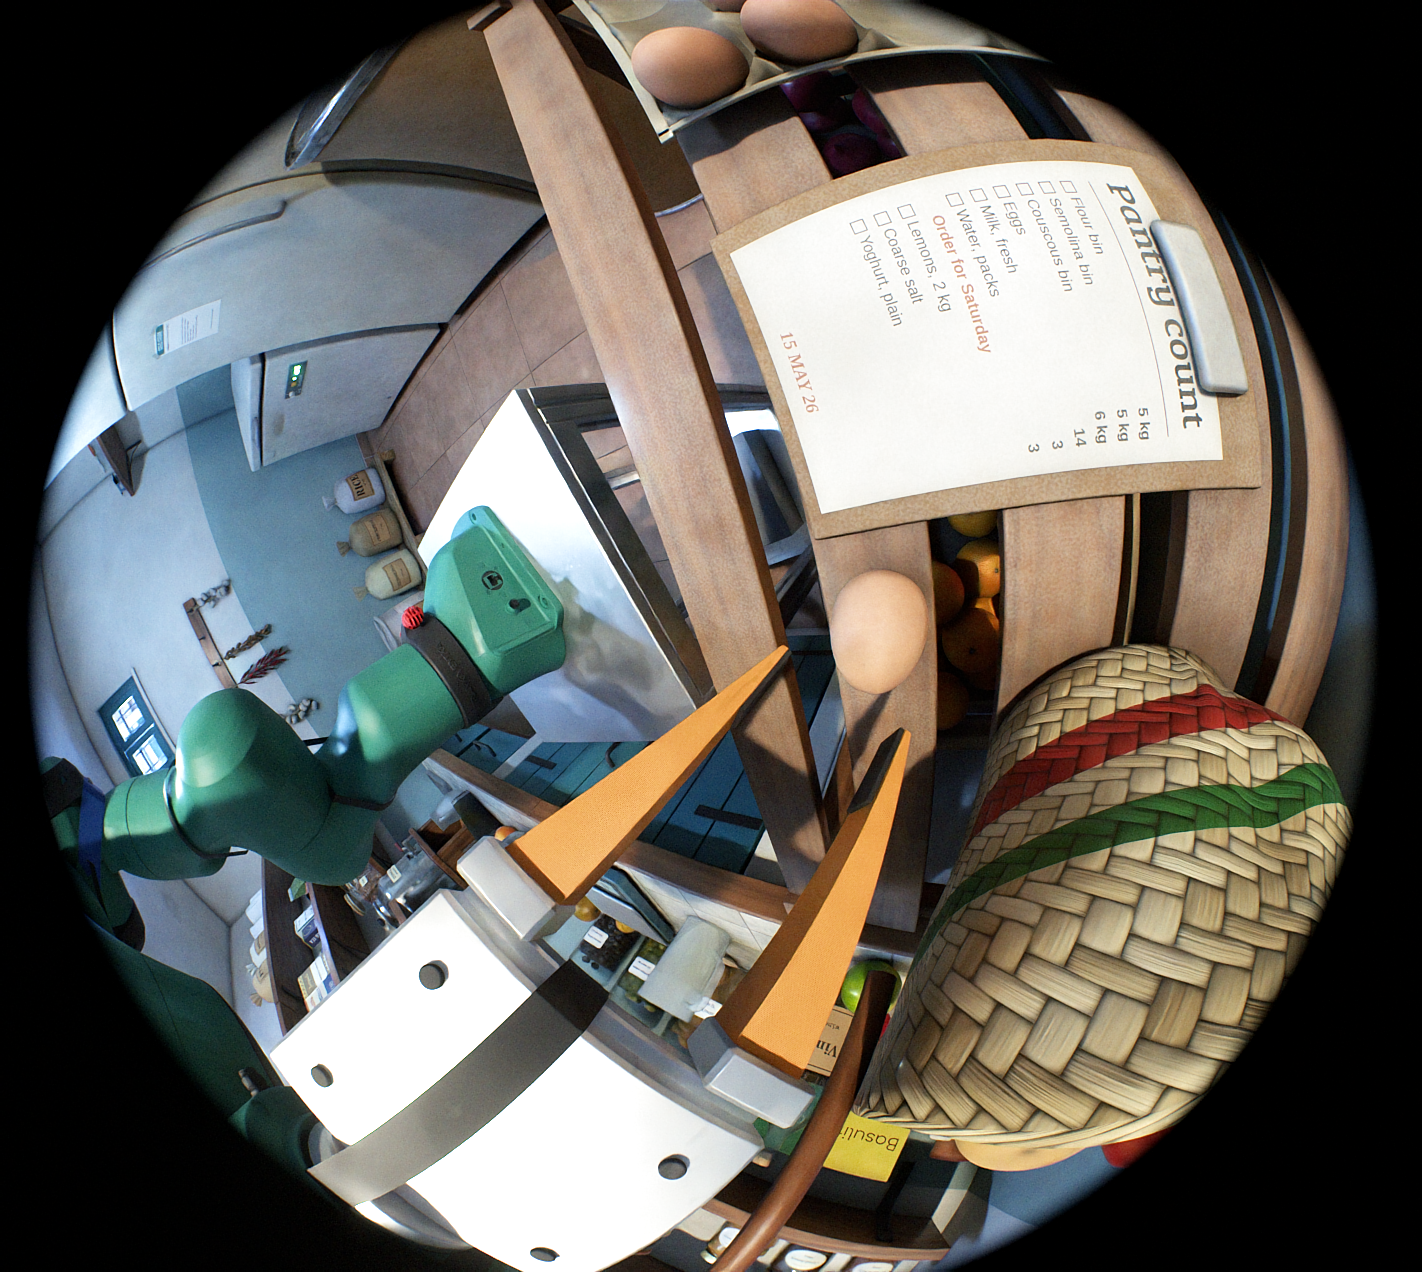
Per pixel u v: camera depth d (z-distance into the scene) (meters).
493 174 0.546
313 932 0.796
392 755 0.289
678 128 0.082
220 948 0.754
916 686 0.197
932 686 0.192
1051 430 0.106
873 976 0.124
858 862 0.094
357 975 0.052
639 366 0.176
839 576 0.188
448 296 0.952
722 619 0.239
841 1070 0.093
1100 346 0.078
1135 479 0.095
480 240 0.744
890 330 0.117
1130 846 0.055
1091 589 0.127
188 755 0.128
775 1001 0.070
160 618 0.933
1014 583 0.146
